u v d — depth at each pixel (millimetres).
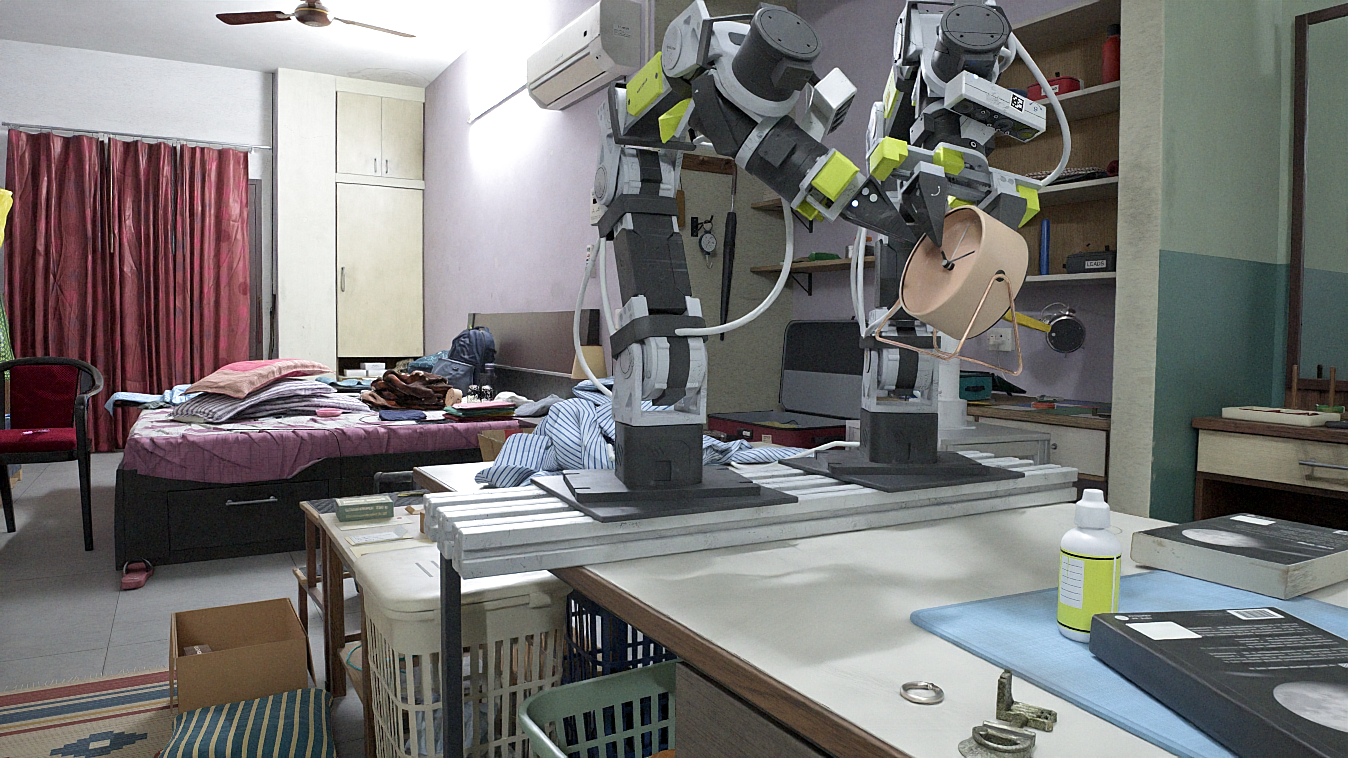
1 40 5583
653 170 857
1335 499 2140
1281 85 2248
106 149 5958
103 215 5890
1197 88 2012
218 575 3096
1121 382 2040
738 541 799
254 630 2148
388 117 6814
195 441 3262
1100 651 506
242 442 3352
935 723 438
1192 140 2008
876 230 726
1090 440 2199
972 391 2717
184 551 3244
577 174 4359
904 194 722
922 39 749
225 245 6280
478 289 5798
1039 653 524
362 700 1804
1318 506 2175
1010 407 2498
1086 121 2757
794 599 643
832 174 611
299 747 1539
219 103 6329
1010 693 449
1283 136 2249
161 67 6110
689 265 3804
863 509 876
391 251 6885
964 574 711
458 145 6158
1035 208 740
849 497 857
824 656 530
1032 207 740
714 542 787
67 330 5785
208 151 6188
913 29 750
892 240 950
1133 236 2005
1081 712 449
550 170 4668
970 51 684
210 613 2090
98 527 3774
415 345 7027
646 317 800
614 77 3892
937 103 747
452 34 5661
